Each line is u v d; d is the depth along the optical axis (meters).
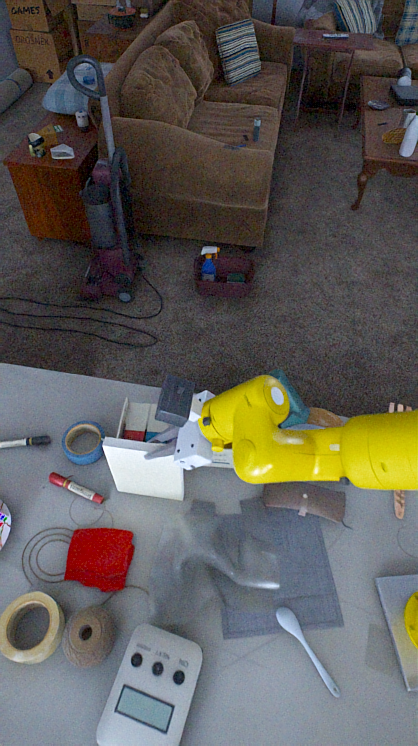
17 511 0.970
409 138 2.654
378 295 2.519
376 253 2.760
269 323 2.371
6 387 1.176
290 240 2.829
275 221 2.966
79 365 2.171
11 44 4.233
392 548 0.932
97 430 1.063
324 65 3.765
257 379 0.634
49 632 0.787
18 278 2.565
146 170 2.280
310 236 2.861
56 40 4.148
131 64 2.496
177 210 2.551
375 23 3.821
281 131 3.793
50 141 2.471
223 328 2.342
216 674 0.791
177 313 2.414
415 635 0.814
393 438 0.462
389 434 0.467
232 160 2.226
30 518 0.960
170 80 2.485
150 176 2.308
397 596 0.863
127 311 2.411
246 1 4.012
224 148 2.246
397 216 3.014
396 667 0.802
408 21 3.778
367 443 0.481
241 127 2.774
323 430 0.648
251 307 2.444
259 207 2.362
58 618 0.800
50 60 4.224
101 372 2.154
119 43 3.020
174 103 2.473
